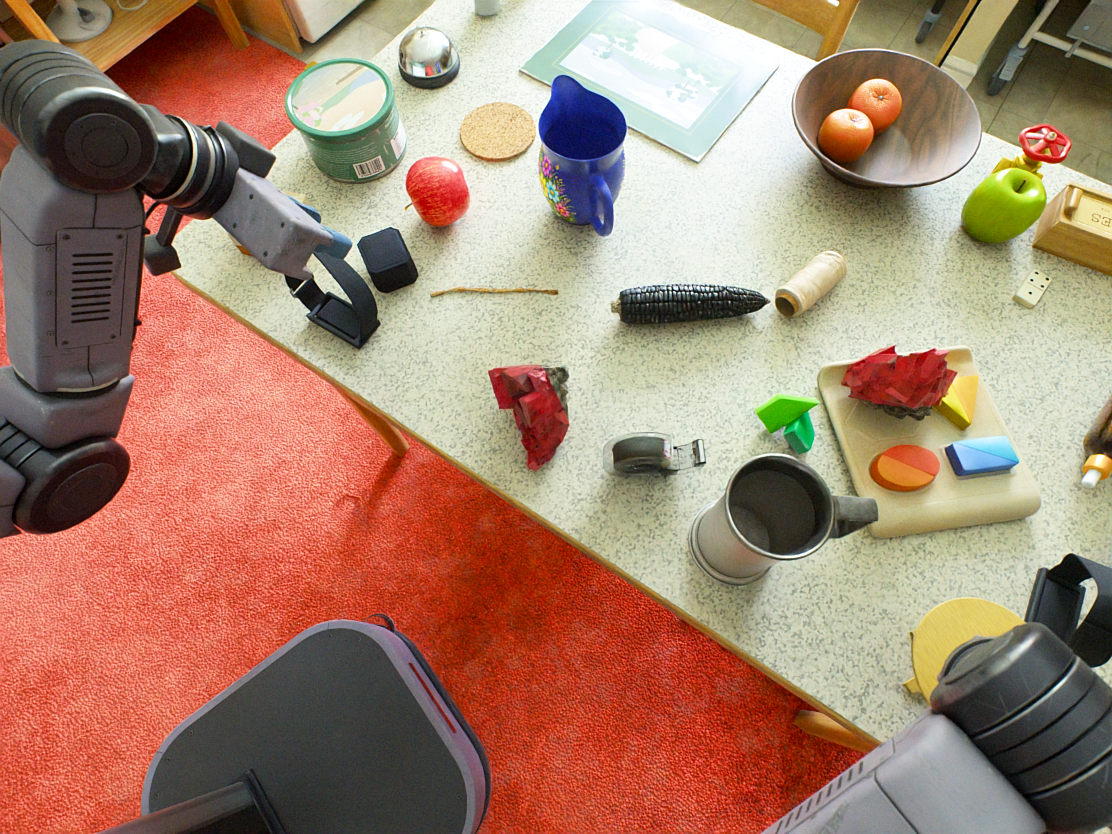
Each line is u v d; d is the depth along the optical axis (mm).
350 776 946
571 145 722
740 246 727
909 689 542
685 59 839
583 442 637
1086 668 280
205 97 1849
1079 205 693
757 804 1149
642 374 665
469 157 783
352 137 701
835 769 1169
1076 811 258
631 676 1234
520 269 718
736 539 472
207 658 1255
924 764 284
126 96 377
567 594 1295
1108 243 676
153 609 1292
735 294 663
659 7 886
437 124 805
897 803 283
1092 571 496
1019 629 304
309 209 577
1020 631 298
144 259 489
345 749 960
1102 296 697
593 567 1316
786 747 1184
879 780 289
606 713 1209
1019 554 589
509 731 1199
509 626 1272
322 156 734
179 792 940
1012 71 1724
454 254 727
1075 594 567
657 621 1273
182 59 1911
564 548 1332
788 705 1212
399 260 675
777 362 669
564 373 577
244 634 1272
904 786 284
